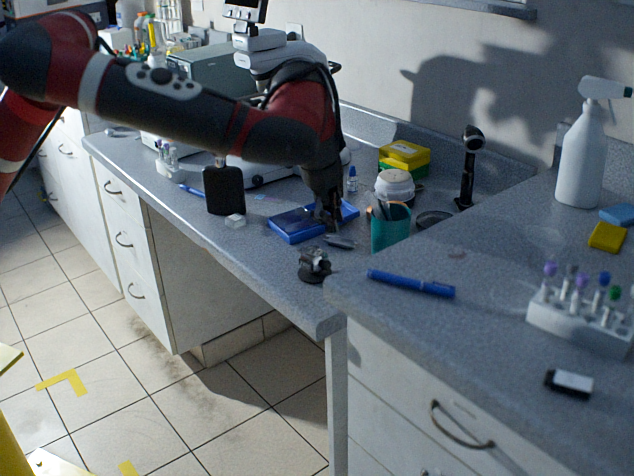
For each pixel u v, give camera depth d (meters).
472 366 0.677
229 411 1.810
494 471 0.744
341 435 1.146
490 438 0.729
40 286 2.451
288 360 2.016
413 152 1.387
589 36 1.021
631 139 1.029
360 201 1.328
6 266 2.605
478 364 0.680
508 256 0.885
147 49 2.186
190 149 1.596
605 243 0.882
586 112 0.942
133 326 2.198
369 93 1.587
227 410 1.814
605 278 0.669
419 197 1.338
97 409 1.814
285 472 1.598
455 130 1.388
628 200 1.041
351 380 0.970
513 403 0.623
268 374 1.956
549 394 0.628
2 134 0.936
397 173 1.288
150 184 1.454
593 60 1.034
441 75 1.360
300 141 0.793
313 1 1.631
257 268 1.100
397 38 1.428
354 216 1.231
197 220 1.275
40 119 0.944
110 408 1.819
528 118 1.207
